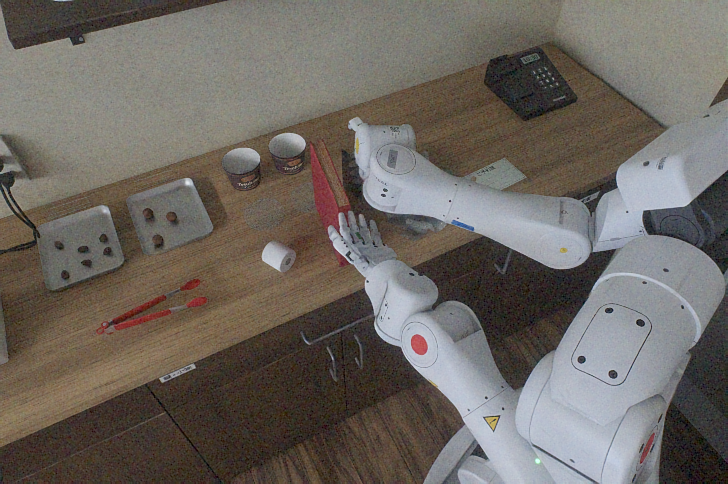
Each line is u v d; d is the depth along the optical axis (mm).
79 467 1174
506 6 1560
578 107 1543
